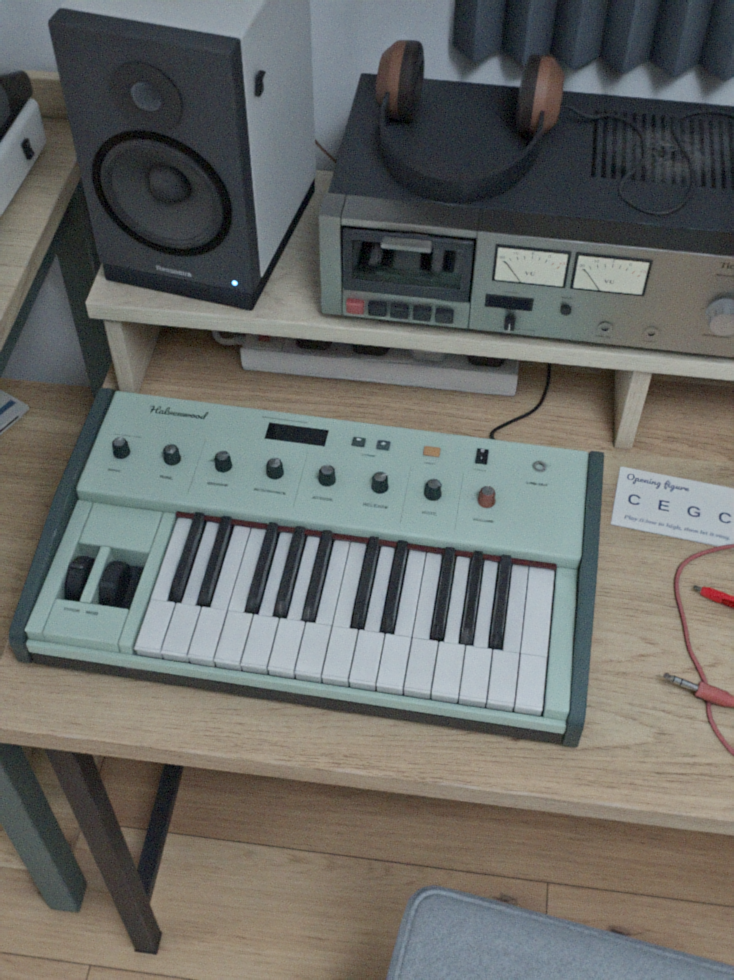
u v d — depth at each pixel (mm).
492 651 1042
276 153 1114
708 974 1186
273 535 1096
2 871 1716
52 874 1568
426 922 1220
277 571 1084
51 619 1048
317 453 1148
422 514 1102
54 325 1656
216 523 1118
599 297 1076
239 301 1155
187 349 1333
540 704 1001
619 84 1259
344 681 1016
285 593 1056
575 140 1125
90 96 1019
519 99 1084
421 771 1018
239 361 1322
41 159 1287
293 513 1102
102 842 1344
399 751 1030
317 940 1657
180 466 1137
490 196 1065
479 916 1222
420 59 1102
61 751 1170
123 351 1230
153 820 1634
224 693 1064
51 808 1649
